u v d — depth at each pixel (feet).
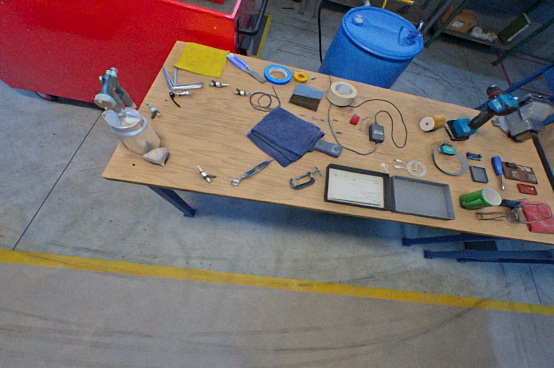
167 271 4.489
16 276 4.021
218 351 4.132
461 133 3.212
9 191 4.533
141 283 4.329
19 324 3.777
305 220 5.466
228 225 5.074
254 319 4.440
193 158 2.466
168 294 4.339
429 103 3.608
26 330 3.764
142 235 4.665
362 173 2.795
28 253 4.185
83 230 4.502
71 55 3.807
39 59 3.978
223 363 4.076
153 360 3.913
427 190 2.879
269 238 5.130
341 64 4.414
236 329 4.319
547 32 10.007
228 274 4.673
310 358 4.355
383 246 5.576
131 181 2.265
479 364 4.890
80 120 5.412
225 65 3.108
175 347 4.040
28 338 3.730
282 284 4.791
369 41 3.958
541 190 3.289
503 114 2.756
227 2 3.049
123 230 4.636
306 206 2.489
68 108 5.477
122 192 4.932
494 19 9.746
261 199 2.423
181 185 2.321
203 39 3.240
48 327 3.830
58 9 3.048
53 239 4.347
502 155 3.436
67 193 4.718
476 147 3.399
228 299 4.494
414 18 9.002
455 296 5.405
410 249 5.681
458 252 4.845
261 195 2.441
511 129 3.565
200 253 4.735
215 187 2.380
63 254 4.281
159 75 2.829
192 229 4.896
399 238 5.746
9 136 4.958
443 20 9.262
